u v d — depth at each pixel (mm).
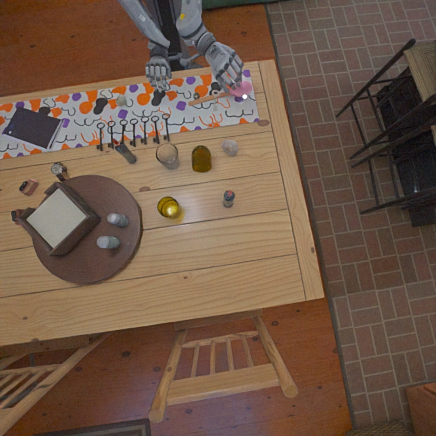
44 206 733
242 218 826
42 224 725
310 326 1492
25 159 856
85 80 1749
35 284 789
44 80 1749
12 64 1769
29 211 721
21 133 851
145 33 785
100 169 851
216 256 806
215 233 818
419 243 1574
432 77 1045
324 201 1615
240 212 829
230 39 1807
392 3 1869
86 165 853
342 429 1401
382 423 1400
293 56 1786
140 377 1442
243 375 685
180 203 833
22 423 1397
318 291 790
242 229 820
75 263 763
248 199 836
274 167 854
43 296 783
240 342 1476
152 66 756
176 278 794
